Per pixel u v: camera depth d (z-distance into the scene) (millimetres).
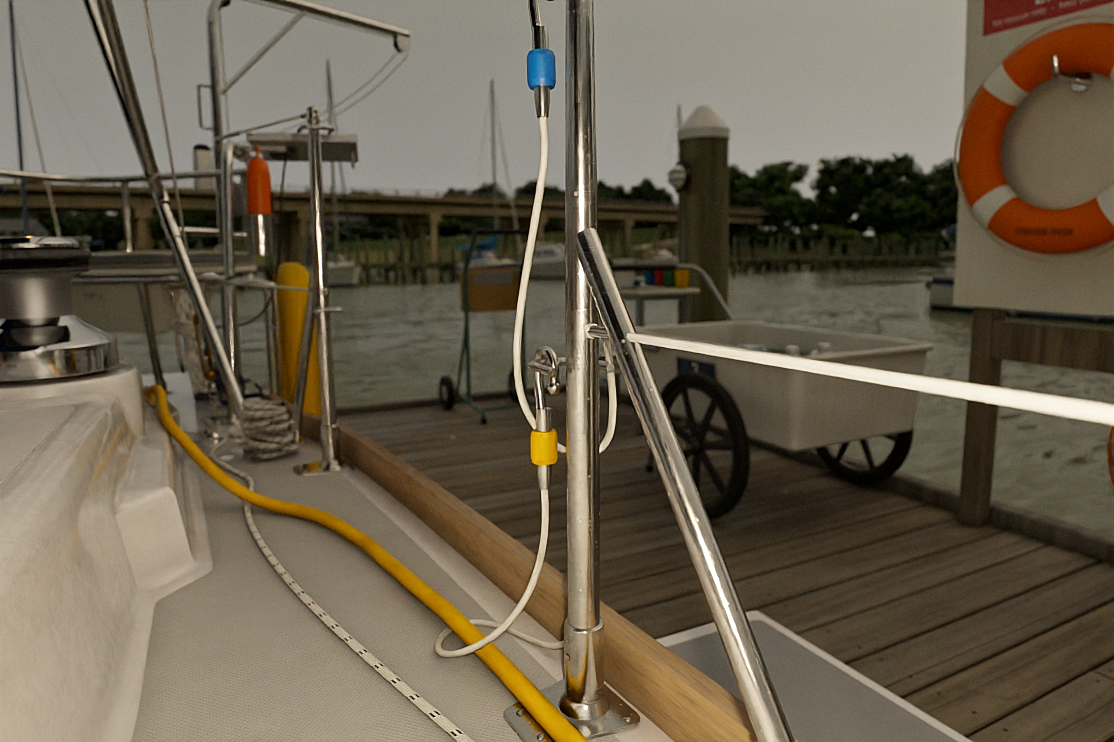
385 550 853
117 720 547
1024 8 2026
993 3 2106
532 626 703
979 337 2259
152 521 794
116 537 731
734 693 1013
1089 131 1903
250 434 1329
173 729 542
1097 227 1812
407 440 3541
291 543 910
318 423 1449
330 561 855
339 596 765
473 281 4011
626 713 558
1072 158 1949
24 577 461
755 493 2699
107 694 556
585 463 531
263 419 1293
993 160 2070
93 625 569
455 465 3122
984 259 2206
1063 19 1880
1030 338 2113
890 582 1942
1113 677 1464
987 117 2056
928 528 2320
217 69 2728
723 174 3792
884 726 931
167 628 695
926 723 933
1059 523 2172
